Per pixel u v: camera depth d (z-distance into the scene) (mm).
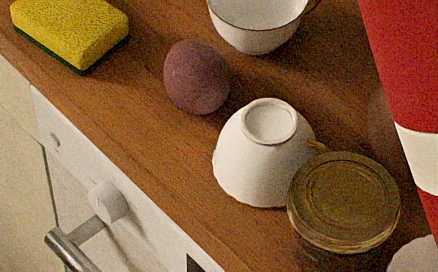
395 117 518
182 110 1071
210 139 1052
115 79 1093
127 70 1099
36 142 1289
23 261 1665
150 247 1168
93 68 1096
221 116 1068
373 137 983
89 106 1073
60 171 1272
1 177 1511
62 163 1238
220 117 1067
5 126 1346
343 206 908
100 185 1150
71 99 1078
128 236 1215
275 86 1090
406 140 515
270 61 1108
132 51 1114
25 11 1100
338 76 1098
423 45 477
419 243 922
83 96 1080
